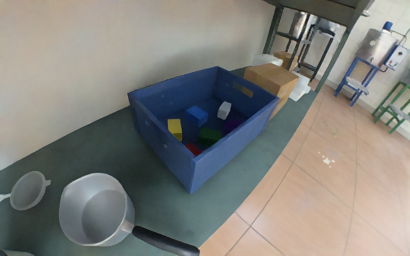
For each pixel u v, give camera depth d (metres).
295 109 0.764
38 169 0.353
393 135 1.158
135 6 0.415
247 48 1.063
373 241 0.415
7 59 0.235
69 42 0.343
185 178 0.345
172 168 0.395
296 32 1.040
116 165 0.420
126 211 0.266
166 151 0.365
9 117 0.302
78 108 0.489
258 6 0.833
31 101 0.340
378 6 0.922
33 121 0.373
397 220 0.470
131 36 0.480
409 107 1.067
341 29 1.360
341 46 0.727
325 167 0.735
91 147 0.451
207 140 0.475
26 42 0.252
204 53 0.802
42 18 0.250
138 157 0.451
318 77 1.918
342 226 0.485
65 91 0.418
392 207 0.530
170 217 0.338
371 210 0.529
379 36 0.911
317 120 1.083
